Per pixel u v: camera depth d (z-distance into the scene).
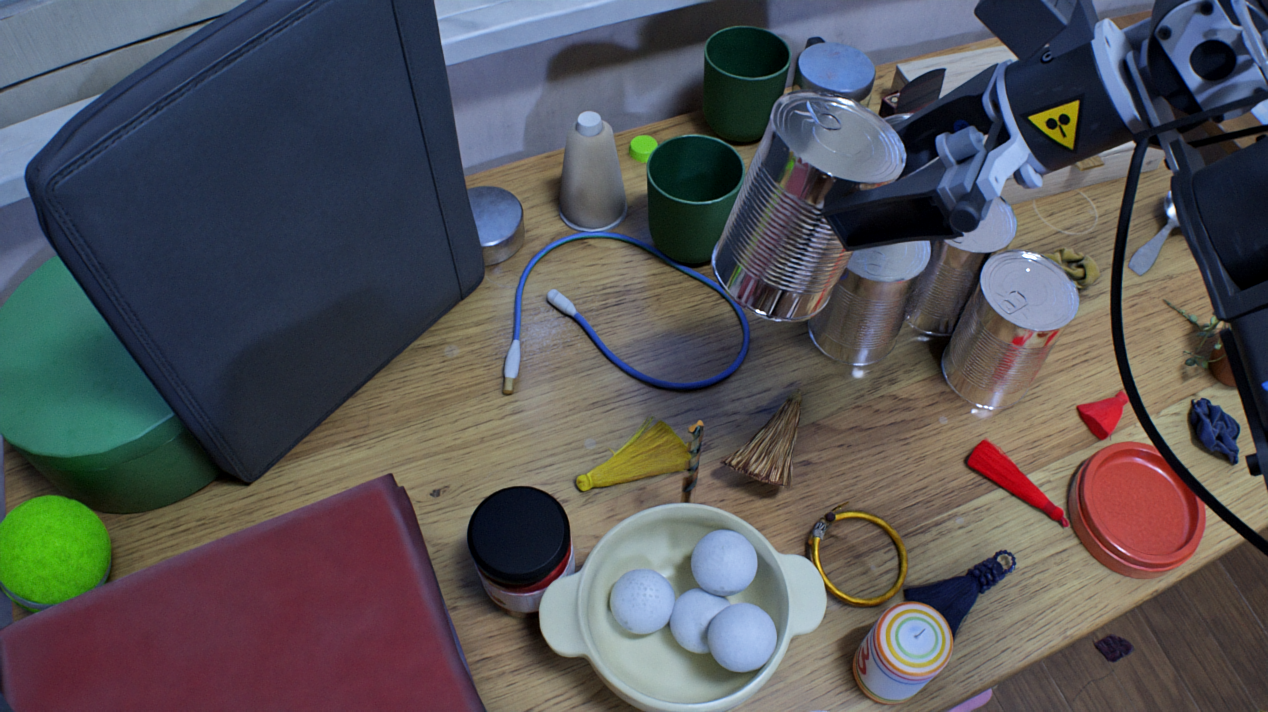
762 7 0.896
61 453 0.590
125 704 0.514
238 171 0.511
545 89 0.873
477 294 0.790
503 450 0.708
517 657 0.620
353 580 0.560
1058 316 0.653
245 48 0.470
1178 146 0.365
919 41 1.025
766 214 0.497
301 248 0.589
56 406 0.611
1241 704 1.325
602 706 0.603
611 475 0.687
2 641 0.525
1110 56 0.374
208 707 0.515
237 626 0.542
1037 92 0.397
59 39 0.659
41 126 0.691
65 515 0.589
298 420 0.686
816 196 0.471
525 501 0.597
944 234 0.411
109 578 0.640
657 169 0.782
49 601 0.575
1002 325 0.656
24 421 0.603
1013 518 0.682
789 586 0.581
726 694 0.580
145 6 0.673
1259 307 0.330
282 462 0.698
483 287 0.794
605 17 0.790
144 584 0.551
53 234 0.437
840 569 0.659
